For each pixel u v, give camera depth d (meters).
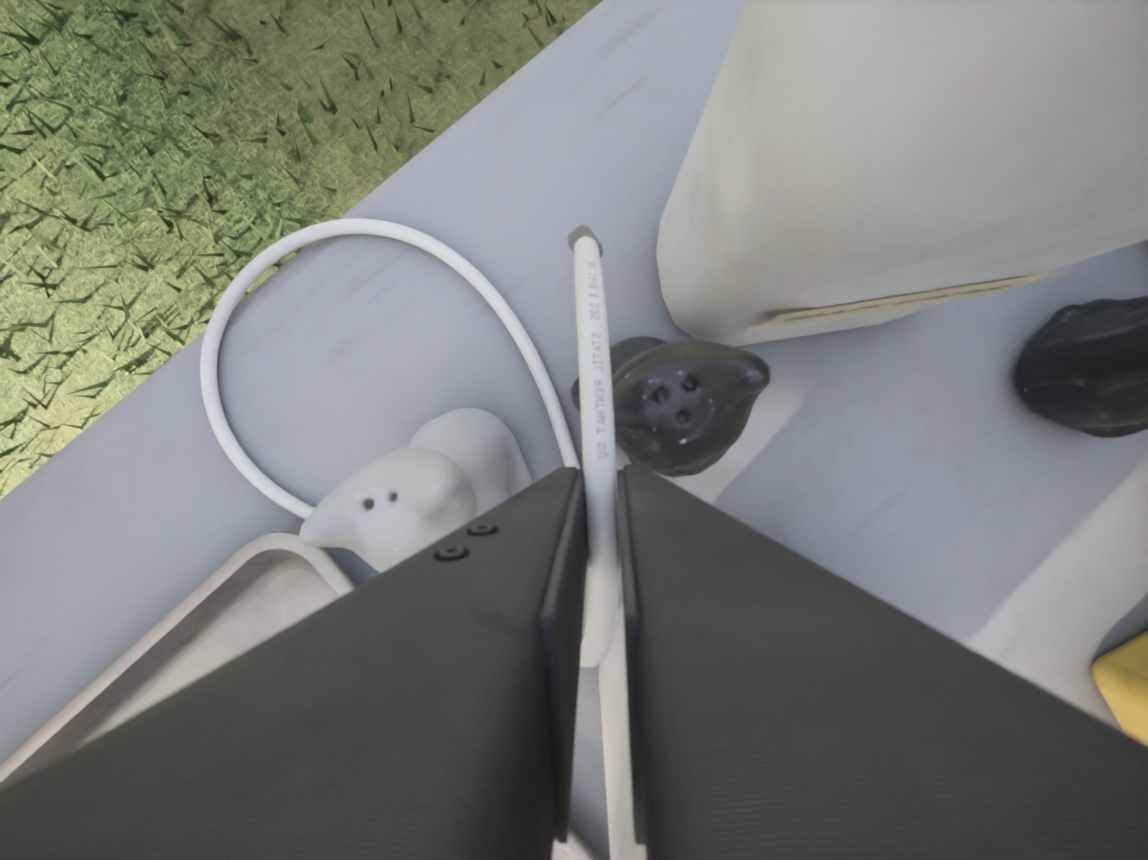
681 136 0.234
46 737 0.228
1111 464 0.232
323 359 0.240
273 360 0.241
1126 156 0.076
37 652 0.246
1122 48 0.067
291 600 0.241
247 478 0.237
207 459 0.242
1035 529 0.233
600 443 0.102
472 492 0.144
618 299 0.236
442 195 0.237
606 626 0.113
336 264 0.239
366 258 0.239
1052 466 0.233
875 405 0.234
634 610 0.052
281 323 0.240
